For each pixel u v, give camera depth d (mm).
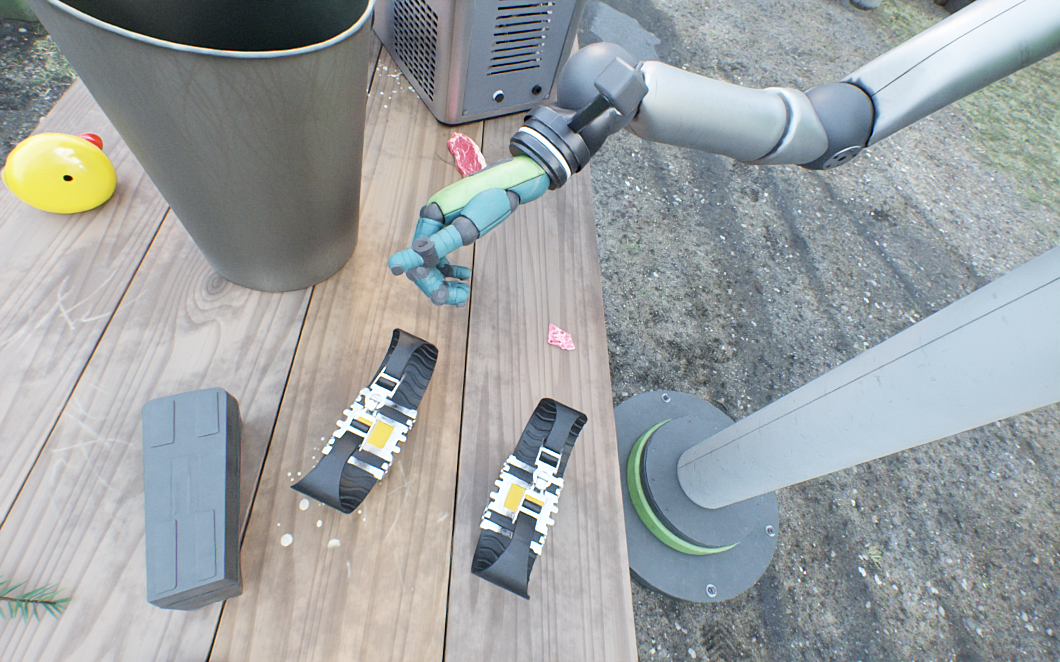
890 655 1202
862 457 759
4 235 491
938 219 2263
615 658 415
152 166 370
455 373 519
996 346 544
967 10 469
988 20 453
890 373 662
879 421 689
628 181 1924
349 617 390
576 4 652
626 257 1708
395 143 678
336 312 526
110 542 382
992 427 1665
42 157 469
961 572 1359
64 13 261
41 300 466
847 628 1213
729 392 1505
